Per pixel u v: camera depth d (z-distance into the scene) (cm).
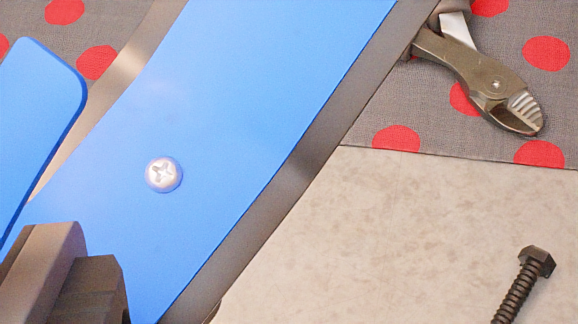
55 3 52.0
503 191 42.0
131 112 20.2
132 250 19.5
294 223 42.4
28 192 9.3
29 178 9.2
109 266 12.4
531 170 42.4
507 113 43.4
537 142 43.0
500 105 43.5
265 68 19.9
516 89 43.5
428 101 45.1
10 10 52.1
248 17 19.9
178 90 20.3
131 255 19.5
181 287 19.3
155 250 19.5
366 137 44.3
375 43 19.5
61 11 51.6
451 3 45.6
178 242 19.5
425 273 40.2
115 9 51.2
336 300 40.0
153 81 20.3
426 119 44.5
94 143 20.0
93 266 12.4
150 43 20.5
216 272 19.5
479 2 48.2
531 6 47.6
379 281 40.3
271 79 19.8
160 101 20.3
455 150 43.3
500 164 42.8
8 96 9.2
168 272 19.4
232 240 19.7
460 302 39.3
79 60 49.4
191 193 19.8
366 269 40.7
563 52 45.7
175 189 19.8
